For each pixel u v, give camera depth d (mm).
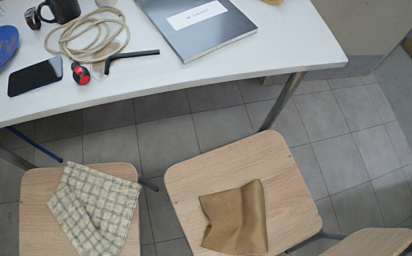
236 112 1330
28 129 1216
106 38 539
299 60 550
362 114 1385
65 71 502
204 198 682
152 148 1221
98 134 1233
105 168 710
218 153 752
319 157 1252
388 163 1260
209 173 725
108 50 529
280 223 675
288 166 747
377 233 438
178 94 1355
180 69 517
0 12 584
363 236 465
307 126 1323
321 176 1209
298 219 681
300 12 627
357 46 1180
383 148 1298
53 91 480
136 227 649
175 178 713
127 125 1263
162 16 562
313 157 1250
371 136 1326
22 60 512
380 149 1294
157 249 1030
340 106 1395
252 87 1403
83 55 512
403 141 1328
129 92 490
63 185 675
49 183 677
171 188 700
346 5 895
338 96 1424
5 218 1010
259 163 746
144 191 1133
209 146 1243
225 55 540
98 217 647
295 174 737
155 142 1235
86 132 1233
